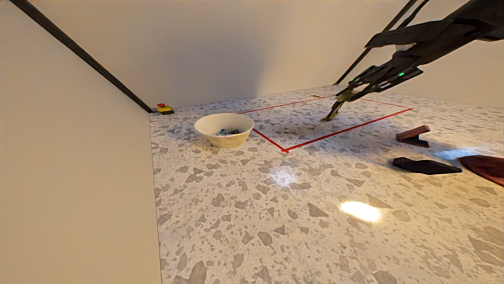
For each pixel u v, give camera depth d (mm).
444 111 597
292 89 958
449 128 465
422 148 371
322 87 1060
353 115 575
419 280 157
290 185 273
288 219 217
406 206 232
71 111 209
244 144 401
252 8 424
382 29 739
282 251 182
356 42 756
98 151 204
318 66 827
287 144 398
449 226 205
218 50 504
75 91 250
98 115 265
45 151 140
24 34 229
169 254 181
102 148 216
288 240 193
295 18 503
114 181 194
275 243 190
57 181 132
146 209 214
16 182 107
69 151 163
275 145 394
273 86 840
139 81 499
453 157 338
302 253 180
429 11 614
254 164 327
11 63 172
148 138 420
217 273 165
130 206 190
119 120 329
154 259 170
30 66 195
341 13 556
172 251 184
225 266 170
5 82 150
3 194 98
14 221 94
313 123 515
